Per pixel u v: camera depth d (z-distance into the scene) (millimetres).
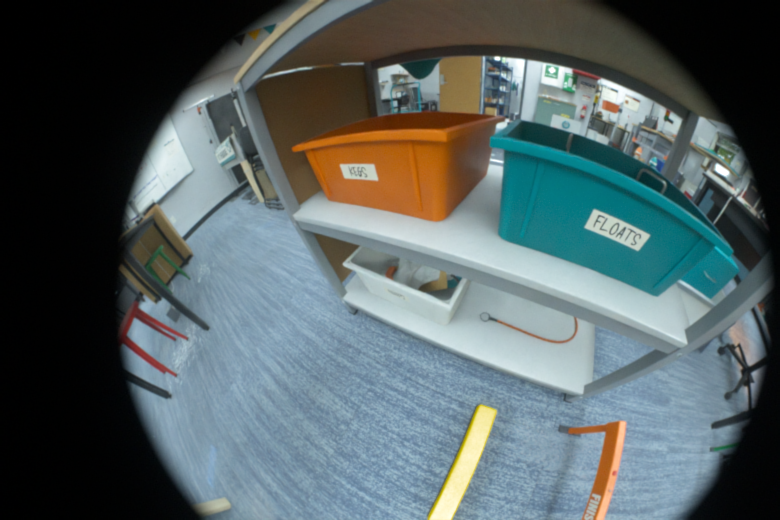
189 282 936
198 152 1192
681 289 472
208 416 417
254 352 638
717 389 386
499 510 360
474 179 377
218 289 866
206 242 1322
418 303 548
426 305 533
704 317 145
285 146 302
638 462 357
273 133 258
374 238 322
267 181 1473
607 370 589
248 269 960
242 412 476
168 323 670
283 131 277
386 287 565
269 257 1012
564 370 499
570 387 468
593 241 220
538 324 592
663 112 1360
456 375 622
